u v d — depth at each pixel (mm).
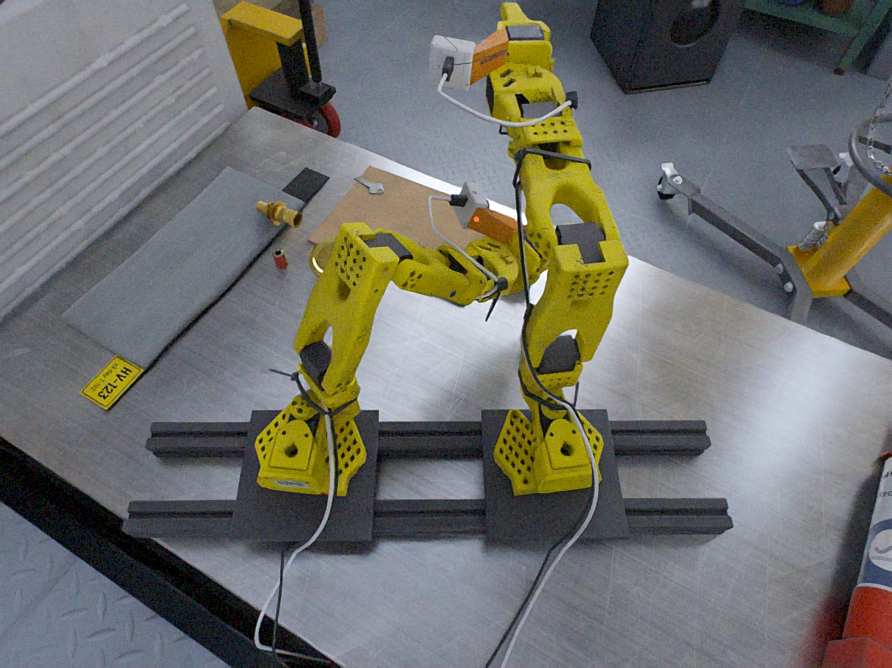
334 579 546
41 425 626
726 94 2247
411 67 2319
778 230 1870
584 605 536
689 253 1814
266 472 490
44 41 619
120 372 657
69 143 691
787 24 2514
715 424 634
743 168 2024
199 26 784
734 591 544
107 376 654
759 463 611
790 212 1913
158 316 692
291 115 1833
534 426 539
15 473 2098
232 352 677
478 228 591
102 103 708
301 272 741
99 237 781
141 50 724
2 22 578
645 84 2195
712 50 2129
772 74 2319
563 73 2308
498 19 2512
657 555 560
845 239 1502
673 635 524
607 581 547
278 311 708
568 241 402
